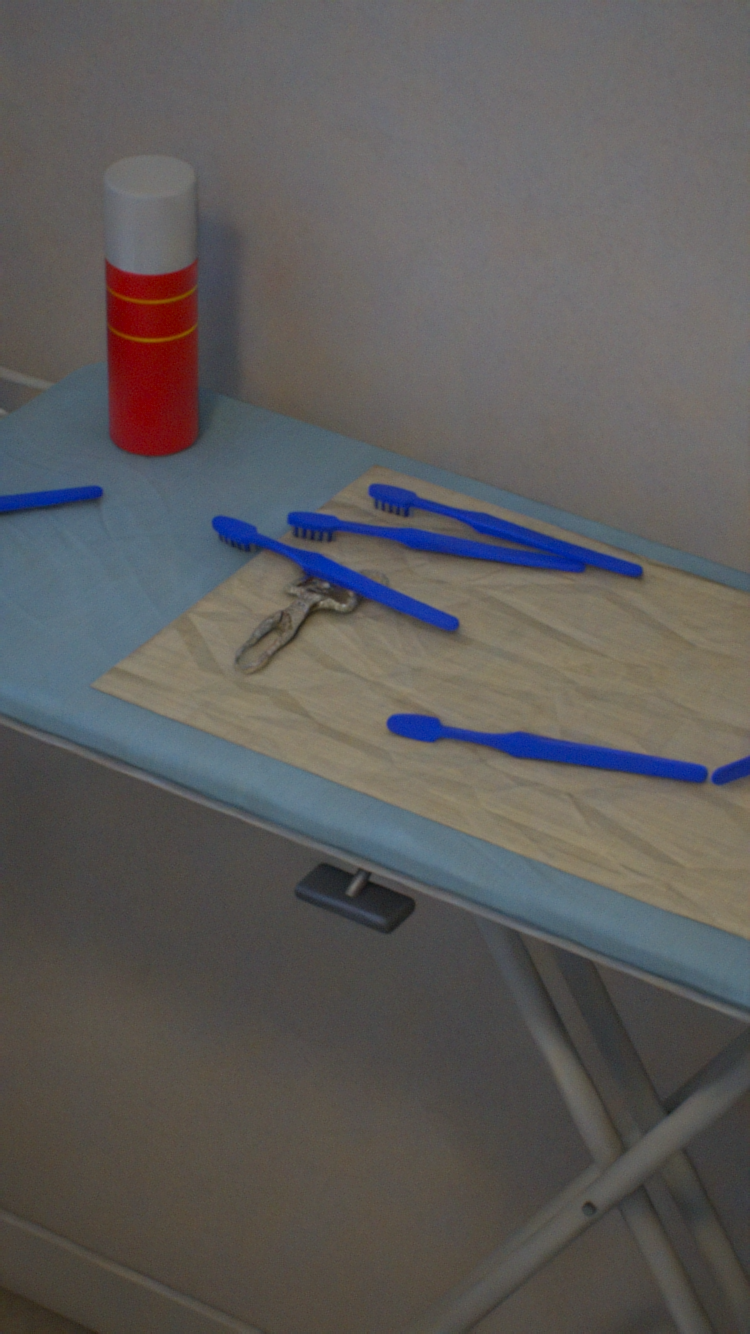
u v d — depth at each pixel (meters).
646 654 2.055
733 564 2.182
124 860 2.599
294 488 2.193
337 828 1.931
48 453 2.221
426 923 2.465
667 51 2.040
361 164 2.193
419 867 1.911
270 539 2.119
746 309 2.092
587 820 1.927
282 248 2.257
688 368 2.133
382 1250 2.646
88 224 2.334
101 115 2.286
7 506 2.155
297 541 2.143
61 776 2.594
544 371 2.191
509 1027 2.468
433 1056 2.522
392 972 2.505
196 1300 2.785
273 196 2.241
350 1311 2.697
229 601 2.090
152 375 2.186
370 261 2.224
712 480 2.162
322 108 2.189
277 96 2.203
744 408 2.125
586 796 1.945
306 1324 2.732
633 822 1.927
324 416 2.302
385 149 2.178
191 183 2.136
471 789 1.948
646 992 2.385
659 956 1.849
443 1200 2.585
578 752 1.960
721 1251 2.190
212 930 2.584
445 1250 2.609
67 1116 2.769
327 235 2.233
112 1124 2.745
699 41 2.025
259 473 2.206
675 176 2.076
